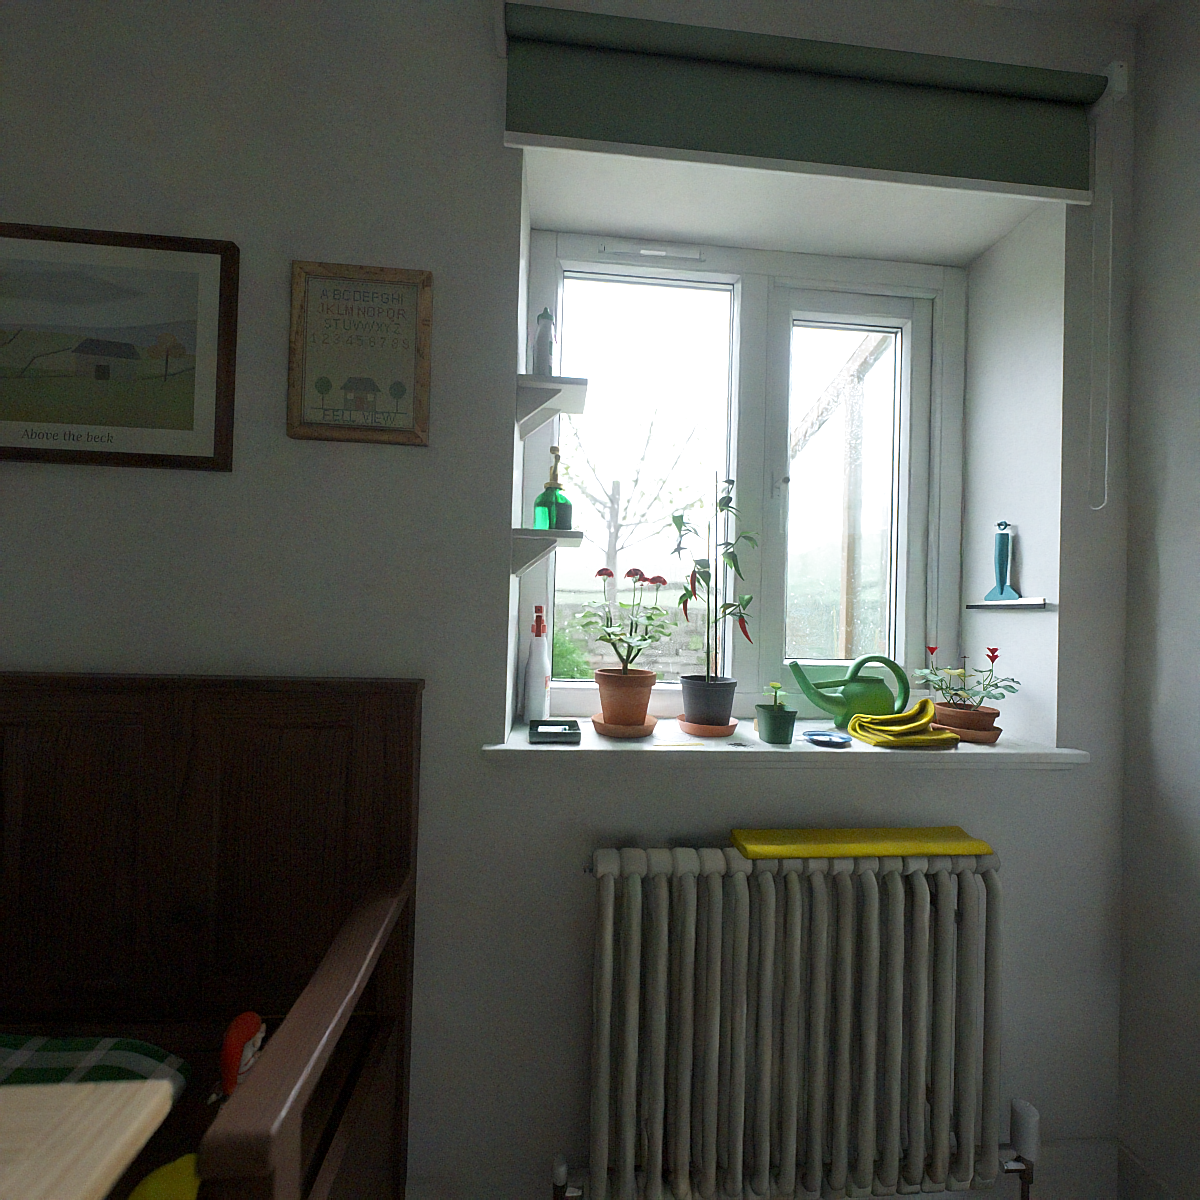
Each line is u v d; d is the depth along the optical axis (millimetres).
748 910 861
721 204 1122
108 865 847
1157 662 991
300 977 872
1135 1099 1007
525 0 961
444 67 948
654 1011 847
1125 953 1031
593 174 1055
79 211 894
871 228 1178
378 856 880
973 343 1271
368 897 800
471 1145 933
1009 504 1156
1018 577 1128
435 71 946
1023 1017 1022
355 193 933
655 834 966
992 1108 891
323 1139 678
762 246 1246
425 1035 929
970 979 890
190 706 858
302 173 925
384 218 936
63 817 842
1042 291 1092
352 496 927
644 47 938
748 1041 922
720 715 1047
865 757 964
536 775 949
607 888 846
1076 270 1047
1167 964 961
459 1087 932
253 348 916
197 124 912
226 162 915
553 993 948
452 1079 932
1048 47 1046
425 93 944
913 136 988
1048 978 1027
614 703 1024
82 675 847
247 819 865
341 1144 663
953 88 999
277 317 919
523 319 1082
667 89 949
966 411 1287
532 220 1184
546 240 1210
